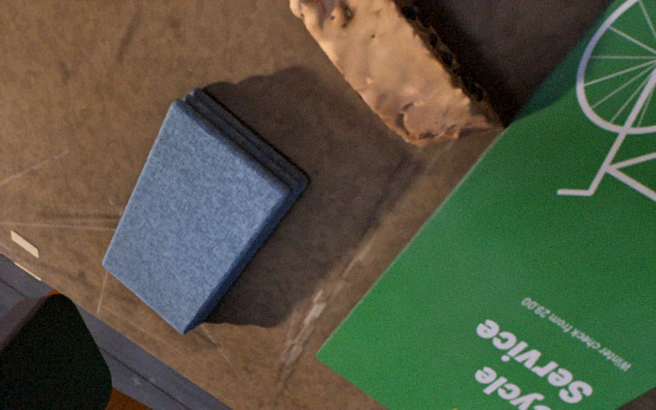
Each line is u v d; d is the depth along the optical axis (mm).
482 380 200
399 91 150
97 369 84
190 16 194
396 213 195
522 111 147
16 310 74
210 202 215
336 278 224
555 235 160
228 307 267
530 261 168
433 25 157
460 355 199
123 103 231
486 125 151
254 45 188
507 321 182
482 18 150
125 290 301
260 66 191
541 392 190
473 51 155
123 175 254
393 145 182
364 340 219
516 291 175
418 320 200
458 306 189
